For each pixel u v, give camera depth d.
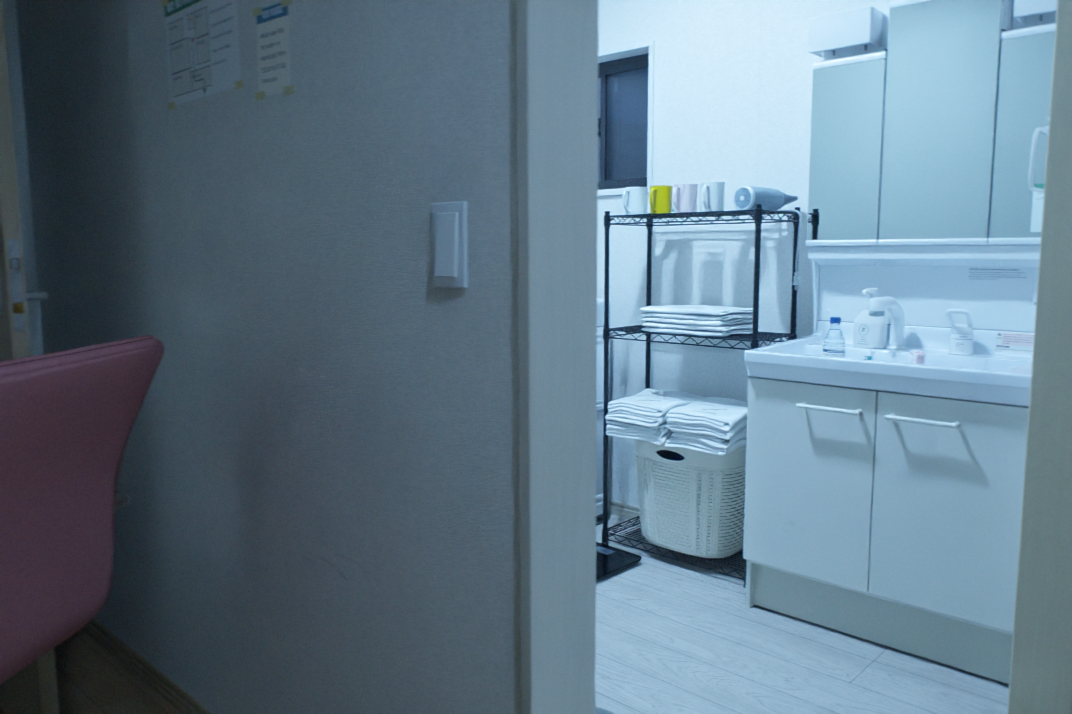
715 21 2.941
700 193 3.047
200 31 1.618
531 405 1.089
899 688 2.083
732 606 2.567
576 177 1.117
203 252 1.697
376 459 1.350
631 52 3.231
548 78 1.062
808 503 2.368
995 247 2.314
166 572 1.981
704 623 2.451
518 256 1.075
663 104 3.120
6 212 1.677
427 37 1.171
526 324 1.077
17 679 1.889
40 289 2.420
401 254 1.256
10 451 1.184
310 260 1.429
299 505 1.530
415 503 1.290
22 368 1.128
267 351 1.558
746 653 2.267
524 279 1.072
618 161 3.411
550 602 1.150
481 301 1.145
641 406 2.857
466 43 1.118
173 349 1.838
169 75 1.726
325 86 1.351
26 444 1.212
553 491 1.135
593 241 1.154
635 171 3.357
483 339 1.150
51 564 1.368
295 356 1.491
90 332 2.176
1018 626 1.902
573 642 1.194
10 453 1.186
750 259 2.934
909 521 2.179
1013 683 1.921
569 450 1.153
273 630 1.643
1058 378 1.802
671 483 2.832
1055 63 1.752
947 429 2.093
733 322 2.771
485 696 1.218
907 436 2.162
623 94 3.363
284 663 1.625
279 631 1.627
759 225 2.559
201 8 1.607
